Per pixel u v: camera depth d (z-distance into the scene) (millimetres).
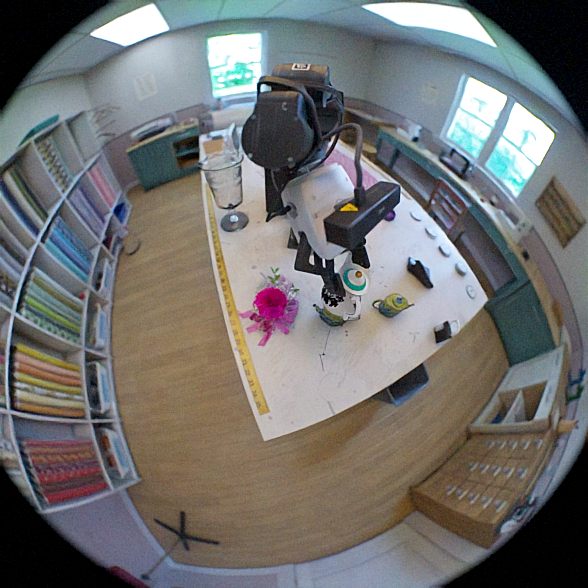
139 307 1402
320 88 116
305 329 461
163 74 1128
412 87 1390
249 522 639
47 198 602
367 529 558
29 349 348
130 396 1037
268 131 126
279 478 860
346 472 873
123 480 569
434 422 991
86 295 1032
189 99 1678
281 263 550
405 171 2488
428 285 505
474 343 1286
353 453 945
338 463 913
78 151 944
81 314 952
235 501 737
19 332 340
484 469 373
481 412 940
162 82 1235
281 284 518
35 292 489
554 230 534
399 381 1138
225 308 481
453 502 316
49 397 379
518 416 512
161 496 648
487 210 1155
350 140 3203
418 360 419
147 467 767
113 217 1606
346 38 1163
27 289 413
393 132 1903
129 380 1098
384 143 2587
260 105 112
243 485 816
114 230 1745
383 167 2710
